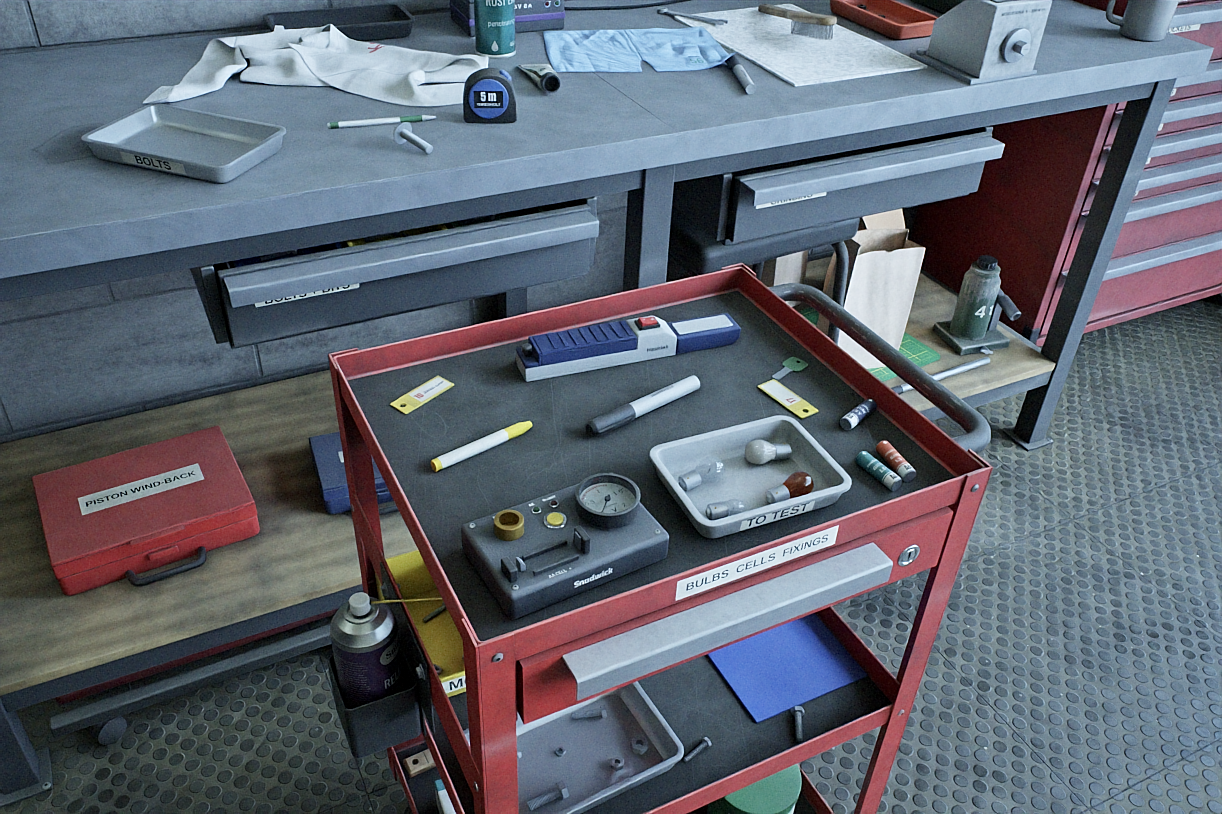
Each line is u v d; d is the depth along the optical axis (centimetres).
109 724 160.2
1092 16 194.7
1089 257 206.4
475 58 156.2
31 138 129.4
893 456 97.8
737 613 84.0
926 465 99.0
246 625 157.6
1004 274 241.5
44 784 155.3
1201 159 230.2
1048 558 204.4
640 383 108.3
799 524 91.5
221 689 171.5
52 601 155.9
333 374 104.9
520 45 167.5
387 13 173.6
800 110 148.0
